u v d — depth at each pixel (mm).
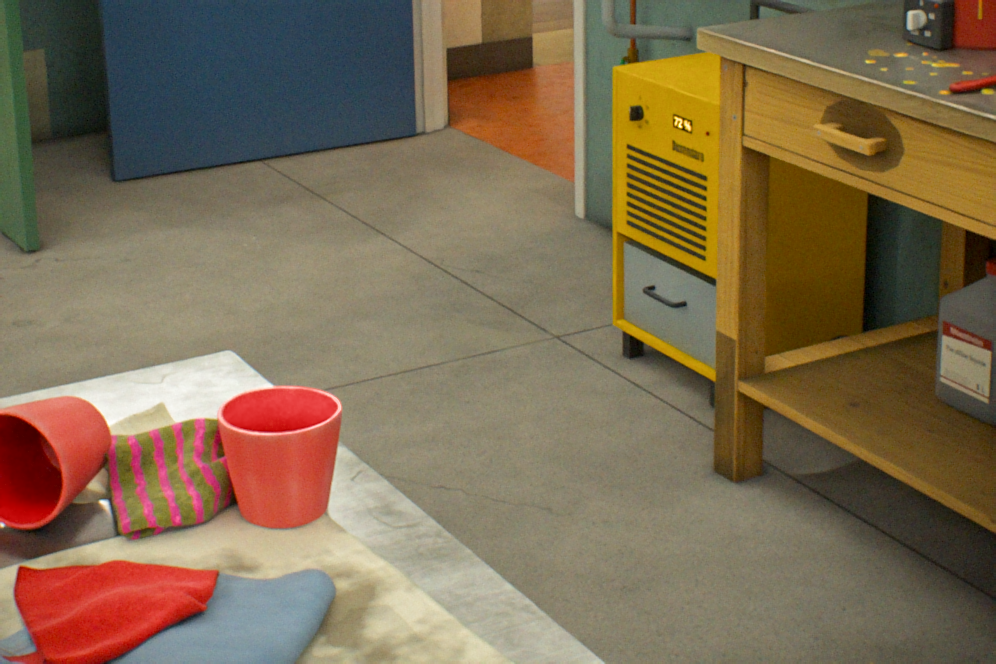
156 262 5099
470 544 3526
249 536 1641
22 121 5095
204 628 1457
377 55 6122
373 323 4629
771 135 3477
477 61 7039
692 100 3978
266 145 6020
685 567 3425
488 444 3946
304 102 6045
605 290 4818
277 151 6042
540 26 7864
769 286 4046
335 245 5204
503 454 3898
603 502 3680
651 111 4121
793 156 3429
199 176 5870
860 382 3664
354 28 6063
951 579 3363
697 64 4236
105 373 4359
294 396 1709
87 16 6281
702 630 3214
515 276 4933
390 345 4488
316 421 1703
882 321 4313
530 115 6491
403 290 4849
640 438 3959
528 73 7076
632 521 3601
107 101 5768
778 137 3459
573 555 3477
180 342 4535
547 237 5232
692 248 4062
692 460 3852
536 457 3881
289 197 5640
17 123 5089
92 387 1967
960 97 3035
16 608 1530
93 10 6286
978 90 3075
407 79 6192
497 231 5292
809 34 3498
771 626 3222
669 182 4095
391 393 4213
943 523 3567
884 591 3327
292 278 4954
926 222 4132
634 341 4371
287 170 5913
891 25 3557
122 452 1697
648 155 4152
